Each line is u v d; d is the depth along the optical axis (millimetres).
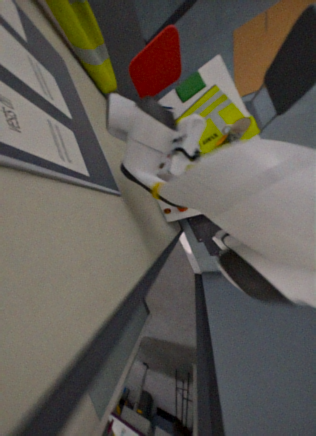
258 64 1019
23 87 215
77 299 172
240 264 142
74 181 237
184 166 369
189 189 127
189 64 1233
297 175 67
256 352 575
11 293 122
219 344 644
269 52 982
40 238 162
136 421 1345
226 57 1104
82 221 232
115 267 261
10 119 173
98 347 163
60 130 255
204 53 1168
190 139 312
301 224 67
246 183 81
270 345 590
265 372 502
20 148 169
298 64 503
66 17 437
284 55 534
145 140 189
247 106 776
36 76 255
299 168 67
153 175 258
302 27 457
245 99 1091
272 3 942
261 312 773
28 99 215
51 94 276
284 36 937
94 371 149
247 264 137
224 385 491
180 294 1672
